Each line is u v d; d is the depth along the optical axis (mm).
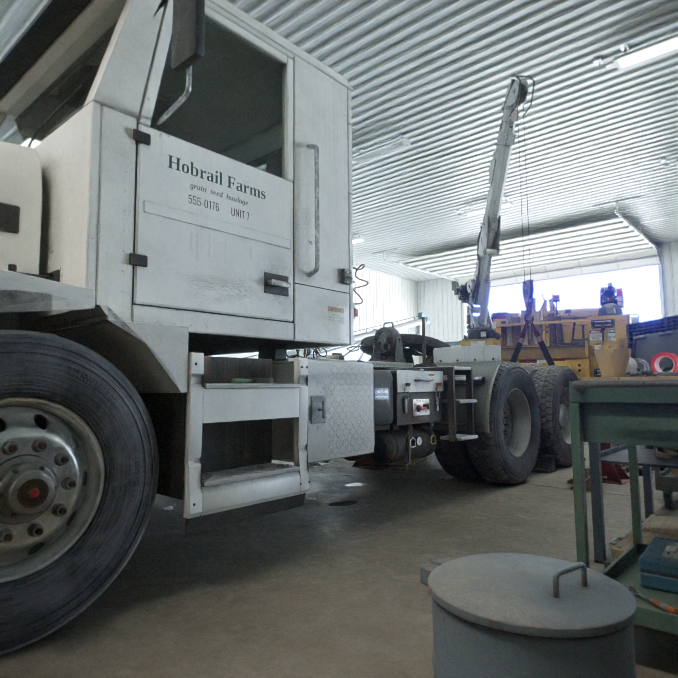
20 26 7076
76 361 1911
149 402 2352
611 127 9981
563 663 824
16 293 1729
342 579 2358
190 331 2438
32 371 1802
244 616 1985
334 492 4288
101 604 2105
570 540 2921
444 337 23390
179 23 2177
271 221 2848
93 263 2121
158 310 2320
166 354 2118
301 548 2813
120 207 2222
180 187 2441
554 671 825
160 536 3059
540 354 8175
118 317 1980
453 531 3119
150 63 2373
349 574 2420
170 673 1594
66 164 2298
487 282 8575
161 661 1664
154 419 2316
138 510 2047
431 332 23844
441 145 10663
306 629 1875
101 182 2168
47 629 1792
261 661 1659
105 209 2173
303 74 3122
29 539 1733
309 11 6787
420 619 1949
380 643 1770
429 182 12617
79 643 1785
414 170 11892
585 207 14459
